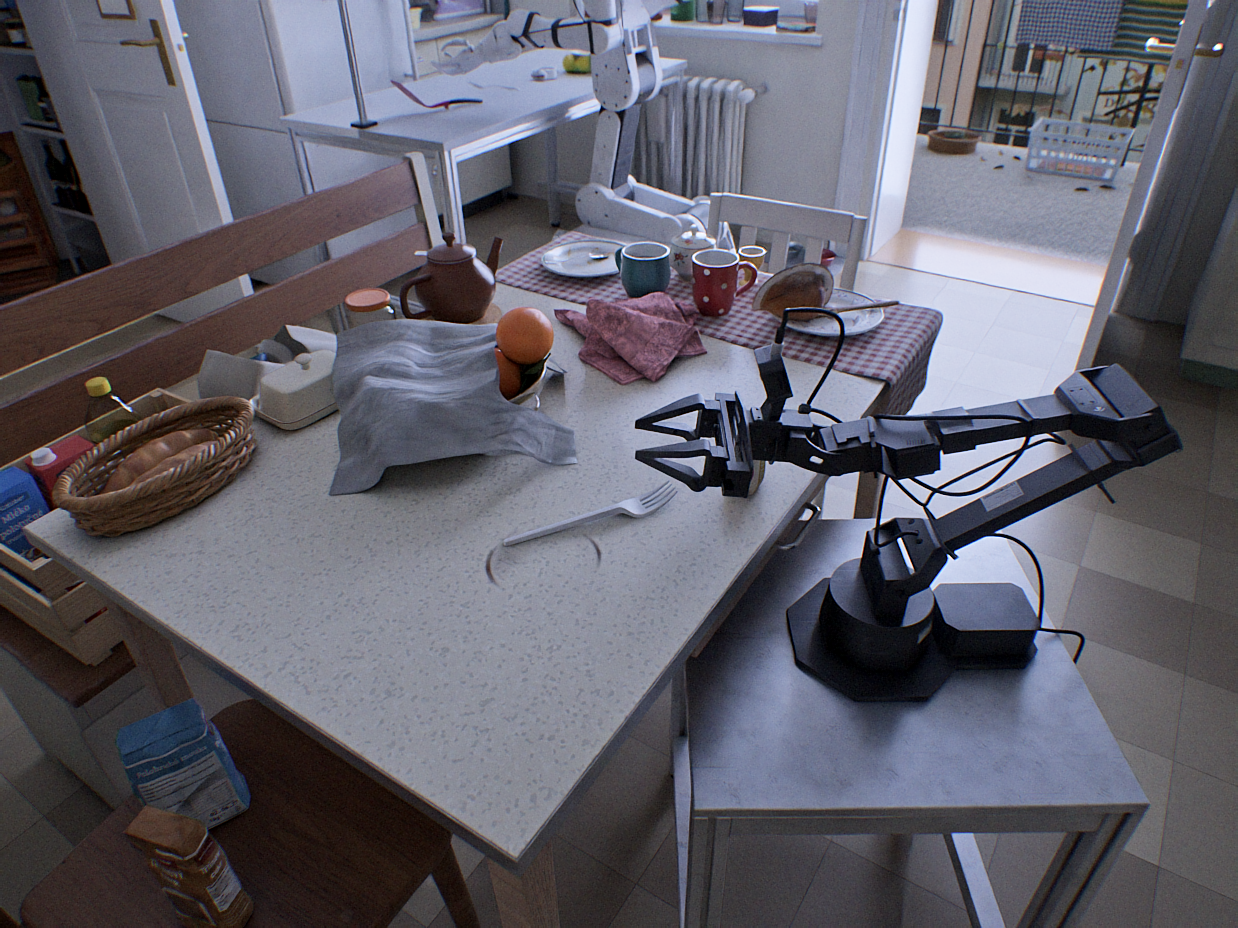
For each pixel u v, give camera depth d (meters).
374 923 0.924
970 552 1.189
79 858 0.990
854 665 1.014
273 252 1.775
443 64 2.666
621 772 1.599
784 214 1.748
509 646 0.858
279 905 0.941
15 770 1.625
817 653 1.032
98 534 1.006
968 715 0.961
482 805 0.710
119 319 1.539
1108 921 1.340
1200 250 2.932
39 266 3.590
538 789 0.722
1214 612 1.893
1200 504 2.214
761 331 1.425
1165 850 1.435
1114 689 1.724
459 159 2.464
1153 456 0.839
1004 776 0.894
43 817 1.540
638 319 1.329
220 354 1.520
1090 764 0.902
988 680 1.001
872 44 3.181
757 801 0.879
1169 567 2.019
